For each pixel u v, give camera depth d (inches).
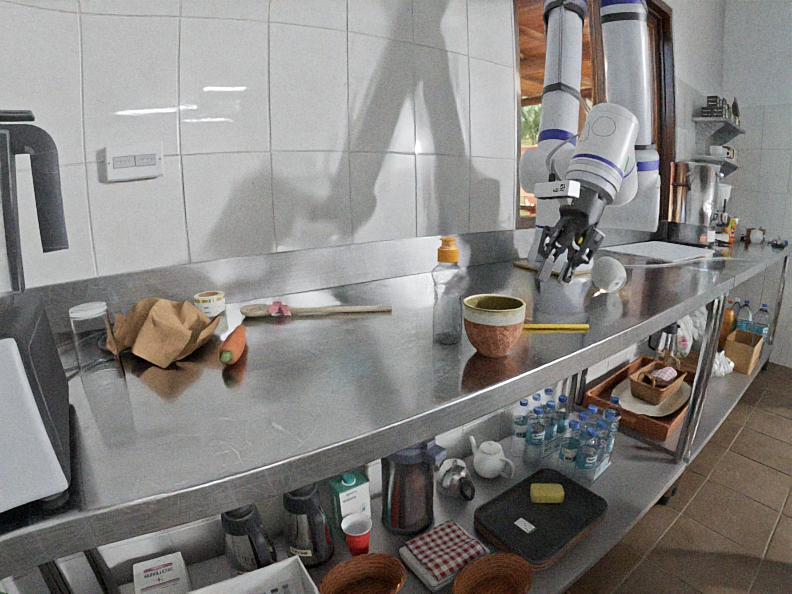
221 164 32.93
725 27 88.32
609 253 58.47
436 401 18.14
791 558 39.72
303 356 23.32
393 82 39.81
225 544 34.16
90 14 24.17
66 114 25.11
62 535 10.09
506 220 52.60
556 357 22.33
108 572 30.55
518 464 54.24
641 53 32.54
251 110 33.18
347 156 39.03
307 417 16.95
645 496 44.92
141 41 26.73
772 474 53.59
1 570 9.30
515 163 51.47
